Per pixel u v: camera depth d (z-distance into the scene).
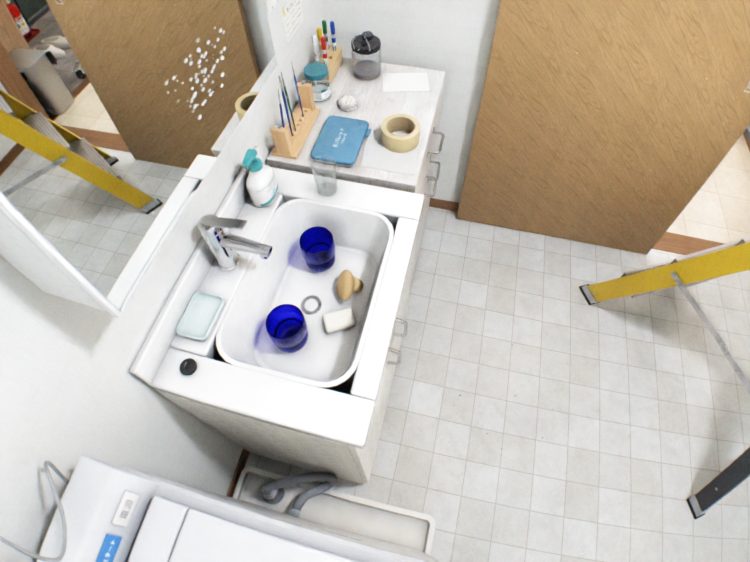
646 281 1.450
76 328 0.631
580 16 1.187
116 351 0.732
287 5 1.132
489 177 1.771
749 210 2.082
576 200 1.759
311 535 0.584
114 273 0.523
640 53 1.223
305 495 1.268
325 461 1.104
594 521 1.325
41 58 0.366
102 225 0.489
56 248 0.428
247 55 0.740
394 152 1.189
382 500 1.374
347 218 1.098
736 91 1.225
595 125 1.460
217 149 0.707
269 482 1.234
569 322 1.738
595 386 1.587
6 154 0.352
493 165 1.715
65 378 0.620
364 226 1.103
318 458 1.086
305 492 1.277
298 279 1.114
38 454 0.576
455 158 1.807
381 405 1.245
